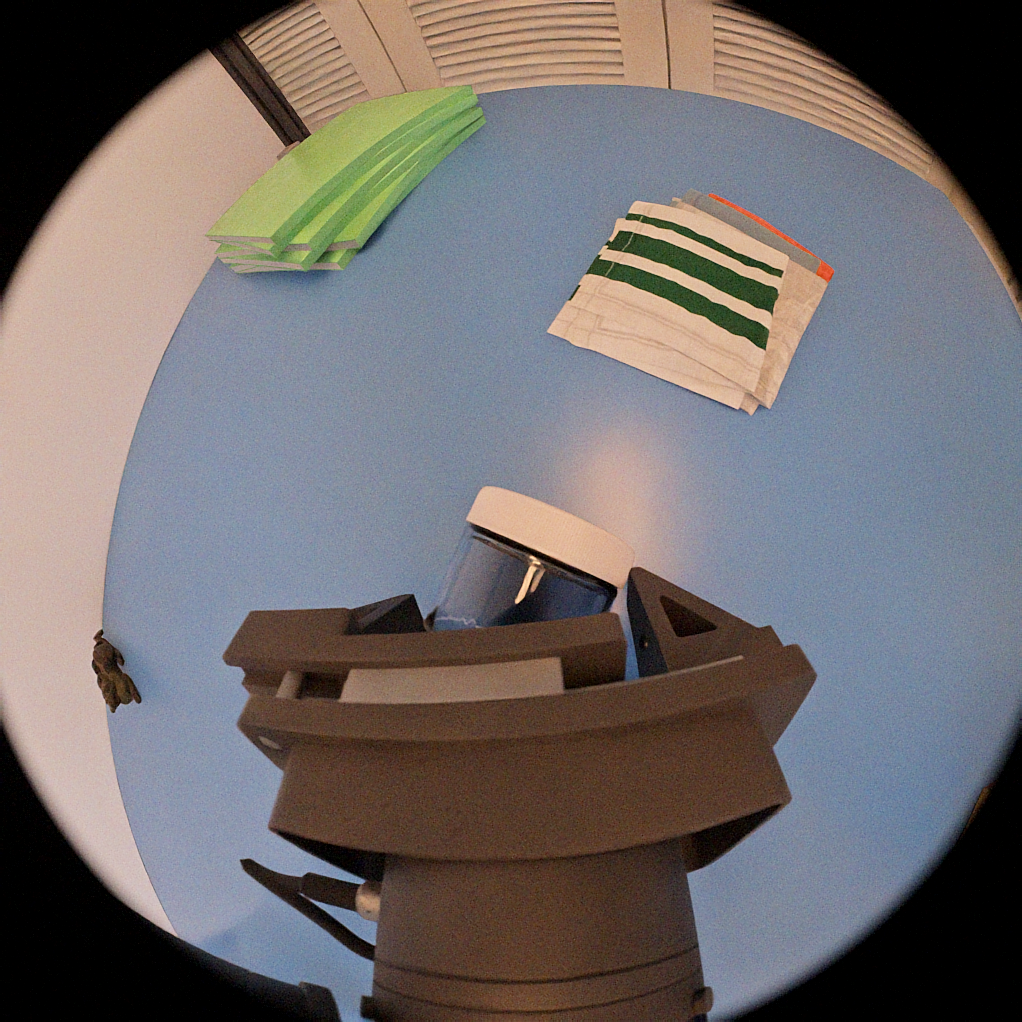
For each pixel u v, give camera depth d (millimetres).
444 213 225
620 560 115
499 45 307
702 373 158
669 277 163
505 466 175
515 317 191
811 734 121
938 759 89
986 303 117
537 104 253
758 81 245
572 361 179
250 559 197
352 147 201
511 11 228
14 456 128
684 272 160
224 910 149
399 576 175
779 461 149
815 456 145
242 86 186
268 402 219
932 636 111
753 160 188
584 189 205
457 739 53
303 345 222
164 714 195
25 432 137
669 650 91
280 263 221
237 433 221
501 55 325
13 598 126
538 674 65
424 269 213
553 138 229
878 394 141
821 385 150
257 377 228
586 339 177
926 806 81
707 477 155
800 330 141
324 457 198
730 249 152
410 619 121
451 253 212
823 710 122
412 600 126
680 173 195
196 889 158
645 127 216
